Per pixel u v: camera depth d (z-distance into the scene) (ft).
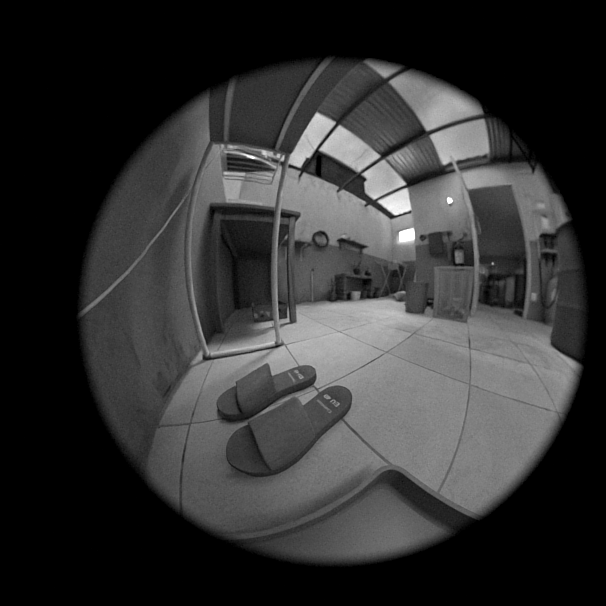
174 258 0.710
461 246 3.898
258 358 1.275
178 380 0.610
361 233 8.657
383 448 0.407
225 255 3.087
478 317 2.805
